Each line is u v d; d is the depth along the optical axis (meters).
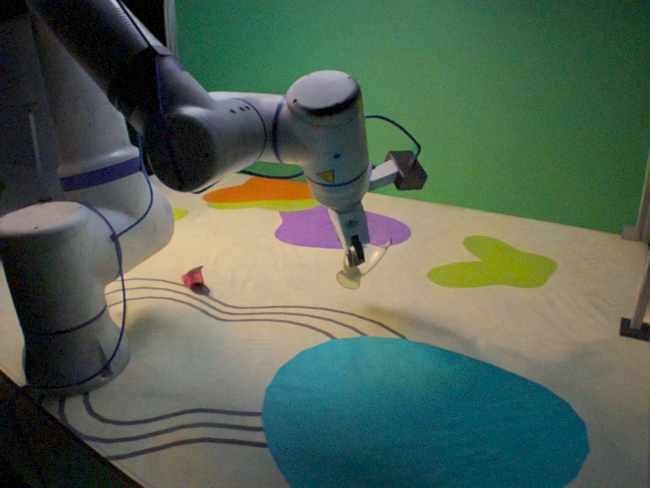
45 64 0.738
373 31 1.541
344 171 0.685
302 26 1.675
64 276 0.687
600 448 0.587
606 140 1.262
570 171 1.350
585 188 1.340
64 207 0.740
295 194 1.760
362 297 1.035
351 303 1.012
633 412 0.644
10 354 0.826
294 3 1.660
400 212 1.547
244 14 1.789
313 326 0.932
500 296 1.014
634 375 0.725
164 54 0.564
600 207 1.331
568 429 0.630
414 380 0.767
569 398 0.693
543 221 1.442
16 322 0.938
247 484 0.573
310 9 1.635
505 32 1.319
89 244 0.731
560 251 1.224
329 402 0.724
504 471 0.572
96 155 0.789
